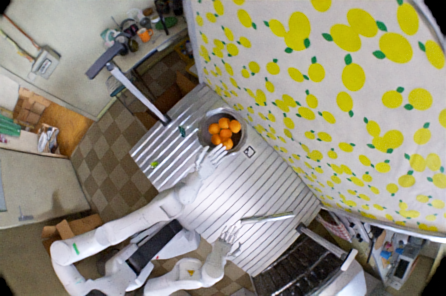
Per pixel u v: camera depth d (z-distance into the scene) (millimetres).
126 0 711
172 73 1645
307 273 673
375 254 466
